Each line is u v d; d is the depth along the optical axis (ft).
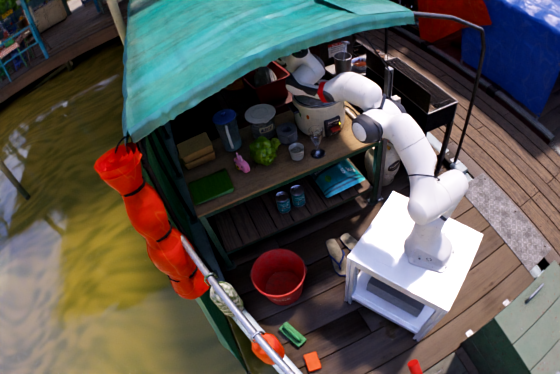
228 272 6.253
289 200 6.196
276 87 7.602
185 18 5.230
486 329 3.807
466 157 7.351
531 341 3.165
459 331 4.832
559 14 5.660
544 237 5.595
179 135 9.186
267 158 5.221
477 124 8.055
